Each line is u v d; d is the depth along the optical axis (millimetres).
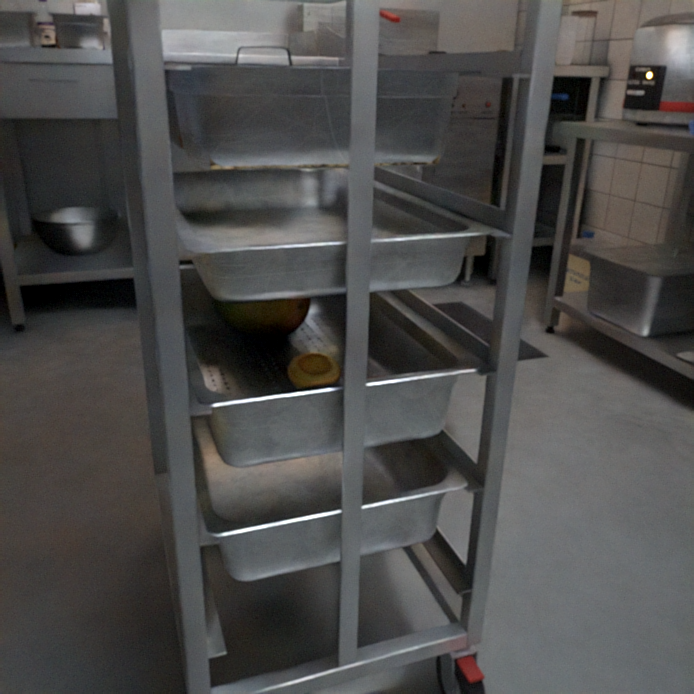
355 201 630
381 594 1172
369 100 600
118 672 1008
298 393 694
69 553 1253
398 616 1125
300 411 721
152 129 547
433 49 3031
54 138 2790
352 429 723
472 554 867
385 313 996
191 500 684
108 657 1033
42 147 2787
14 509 1373
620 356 2207
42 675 1000
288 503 941
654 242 2601
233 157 664
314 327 1150
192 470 673
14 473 1495
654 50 1855
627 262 2010
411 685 998
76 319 2418
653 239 2605
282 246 631
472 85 2553
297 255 652
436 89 698
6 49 1961
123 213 2988
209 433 1118
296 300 1053
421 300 932
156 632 1081
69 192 2884
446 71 682
